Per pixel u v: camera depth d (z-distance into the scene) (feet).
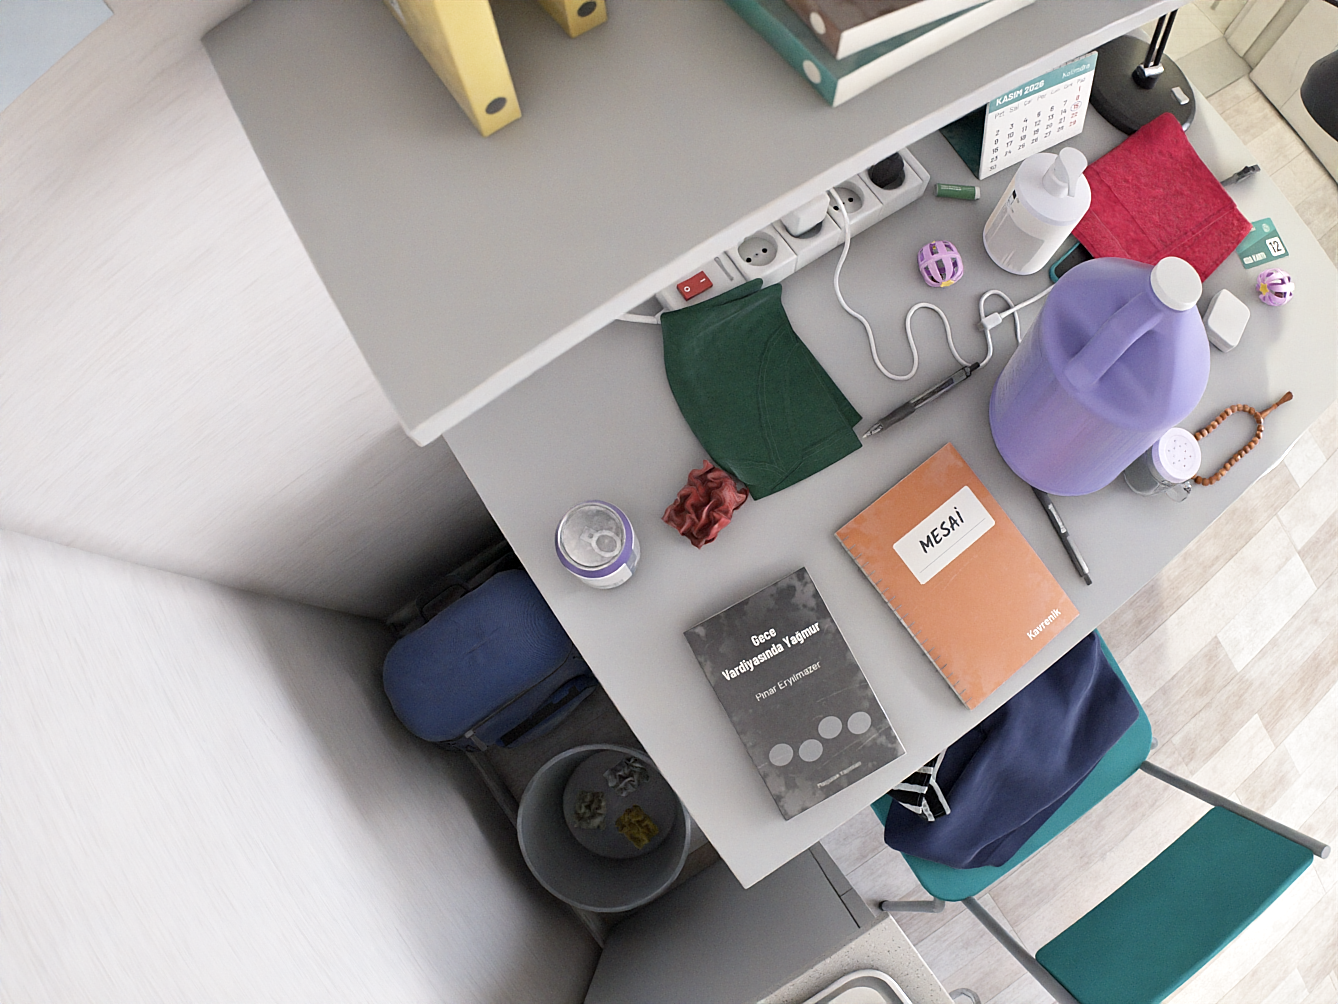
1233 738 5.111
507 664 3.862
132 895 1.575
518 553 2.842
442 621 3.920
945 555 2.808
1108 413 2.194
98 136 1.185
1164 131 3.010
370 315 1.075
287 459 2.677
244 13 1.171
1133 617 5.253
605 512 2.492
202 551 2.790
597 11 1.119
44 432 1.702
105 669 2.022
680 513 2.843
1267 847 2.654
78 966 1.259
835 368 2.946
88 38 1.003
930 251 2.981
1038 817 3.620
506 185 1.105
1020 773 3.540
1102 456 2.414
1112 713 3.636
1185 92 3.088
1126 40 3.128
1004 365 2.952
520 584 3.956
